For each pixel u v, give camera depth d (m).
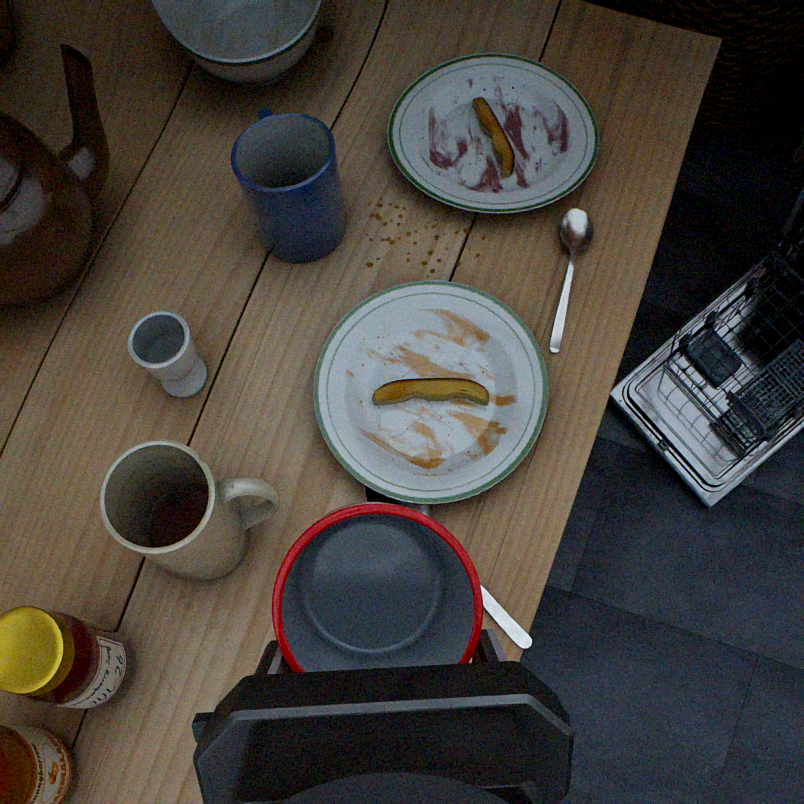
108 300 0.609
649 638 1.325
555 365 0.595
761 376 1.230
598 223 0.606
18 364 0.606
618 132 0.615
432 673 0.230
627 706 1.315
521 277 0.602
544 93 0.604
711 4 1.203
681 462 1.312
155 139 0.626
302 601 0.352
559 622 1.331
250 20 0.622
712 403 1.203
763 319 1.188
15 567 0.589
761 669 1.316
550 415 0.591
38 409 0.601
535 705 0.218
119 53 0.634
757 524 1.340
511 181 0.604
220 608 0.582
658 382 1.310
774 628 1.322
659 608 1.330
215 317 0.605
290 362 0.600
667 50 0.623
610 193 0.609
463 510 0.585
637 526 1.345
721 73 1.290
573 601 1.334
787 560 1.333
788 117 1.422
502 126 0.611
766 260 1.200
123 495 0.520
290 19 0.620
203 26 0.614
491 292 0.602
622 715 1.313
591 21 0.627
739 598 1.328
